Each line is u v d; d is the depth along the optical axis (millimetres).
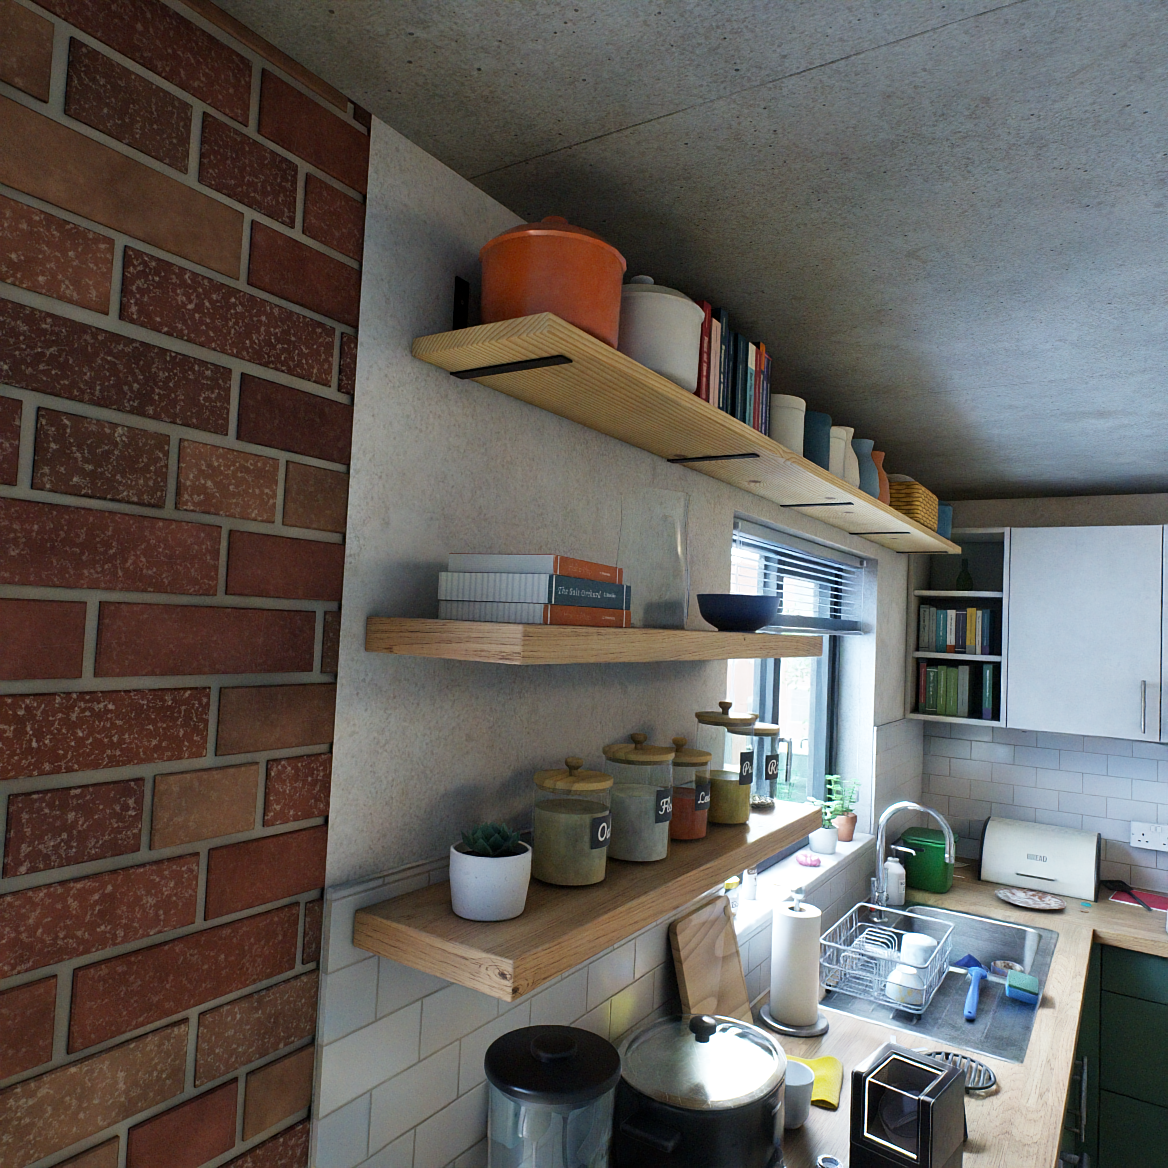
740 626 1490
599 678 1370
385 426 976
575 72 865
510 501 1171
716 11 770
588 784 1040
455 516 1077
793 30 790
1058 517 3203
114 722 722
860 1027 1820
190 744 780
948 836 2415
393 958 893
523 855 926
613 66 852
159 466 753
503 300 983
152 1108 759
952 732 3344
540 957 847
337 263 916
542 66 858
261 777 850
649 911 1036
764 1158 1203
